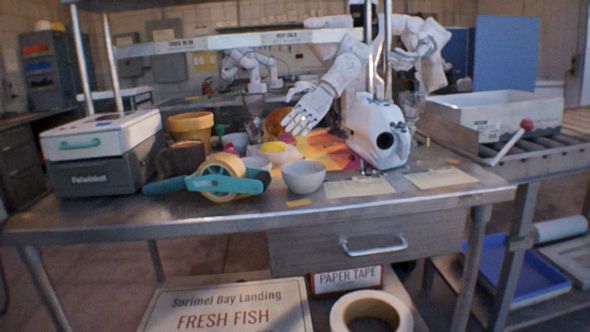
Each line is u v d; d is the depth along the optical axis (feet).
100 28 14.223
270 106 16.237
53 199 2.305
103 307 4.944
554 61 11.295
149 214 2.001
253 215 1.938
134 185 2.309
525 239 2.779
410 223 2.175
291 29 15.238
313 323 3.649
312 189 2.190
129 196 2.310
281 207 2.015
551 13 11.049
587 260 3.915
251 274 4.627
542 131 2.971
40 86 10.778
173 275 5.820
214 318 3.195
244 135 3.478
